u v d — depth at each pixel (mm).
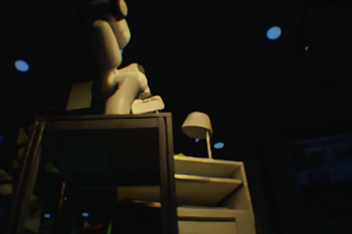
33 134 768
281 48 3221
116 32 1191
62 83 3490
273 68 3481
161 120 809
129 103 1114
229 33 3029
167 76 3512
